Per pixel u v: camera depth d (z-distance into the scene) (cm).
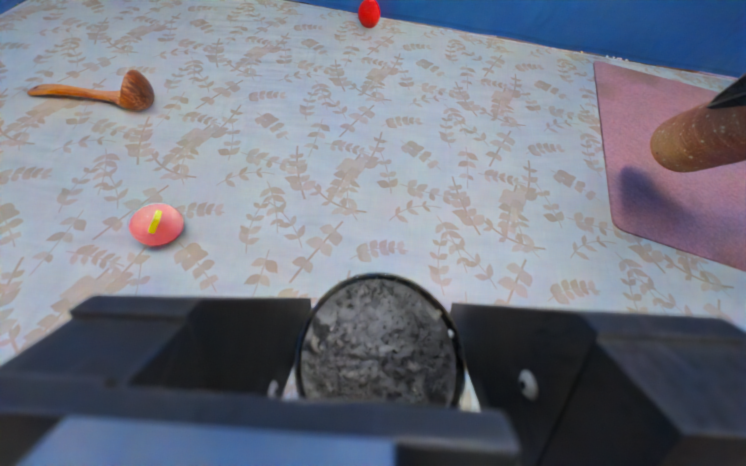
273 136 36.9
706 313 28.6
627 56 53.4
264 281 27.0
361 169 35.1
